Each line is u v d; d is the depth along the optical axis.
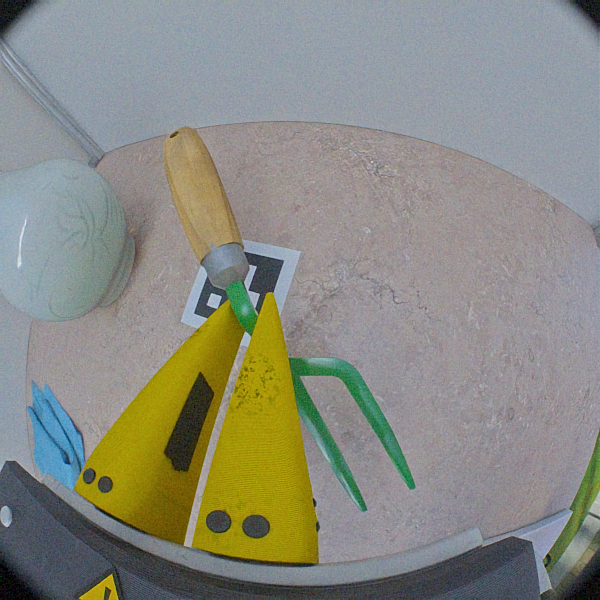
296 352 0.180
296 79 0.181
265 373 0.062
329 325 0.182
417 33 0.093
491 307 0.167
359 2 0.078
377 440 0.156
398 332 0.174
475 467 0.134
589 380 0.121
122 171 0.278
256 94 0.208
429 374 0.163
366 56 0.137
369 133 0.227
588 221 0.161
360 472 0.150
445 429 0.149
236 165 0.236
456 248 0.184
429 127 0.197
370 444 0.156
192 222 0.113
